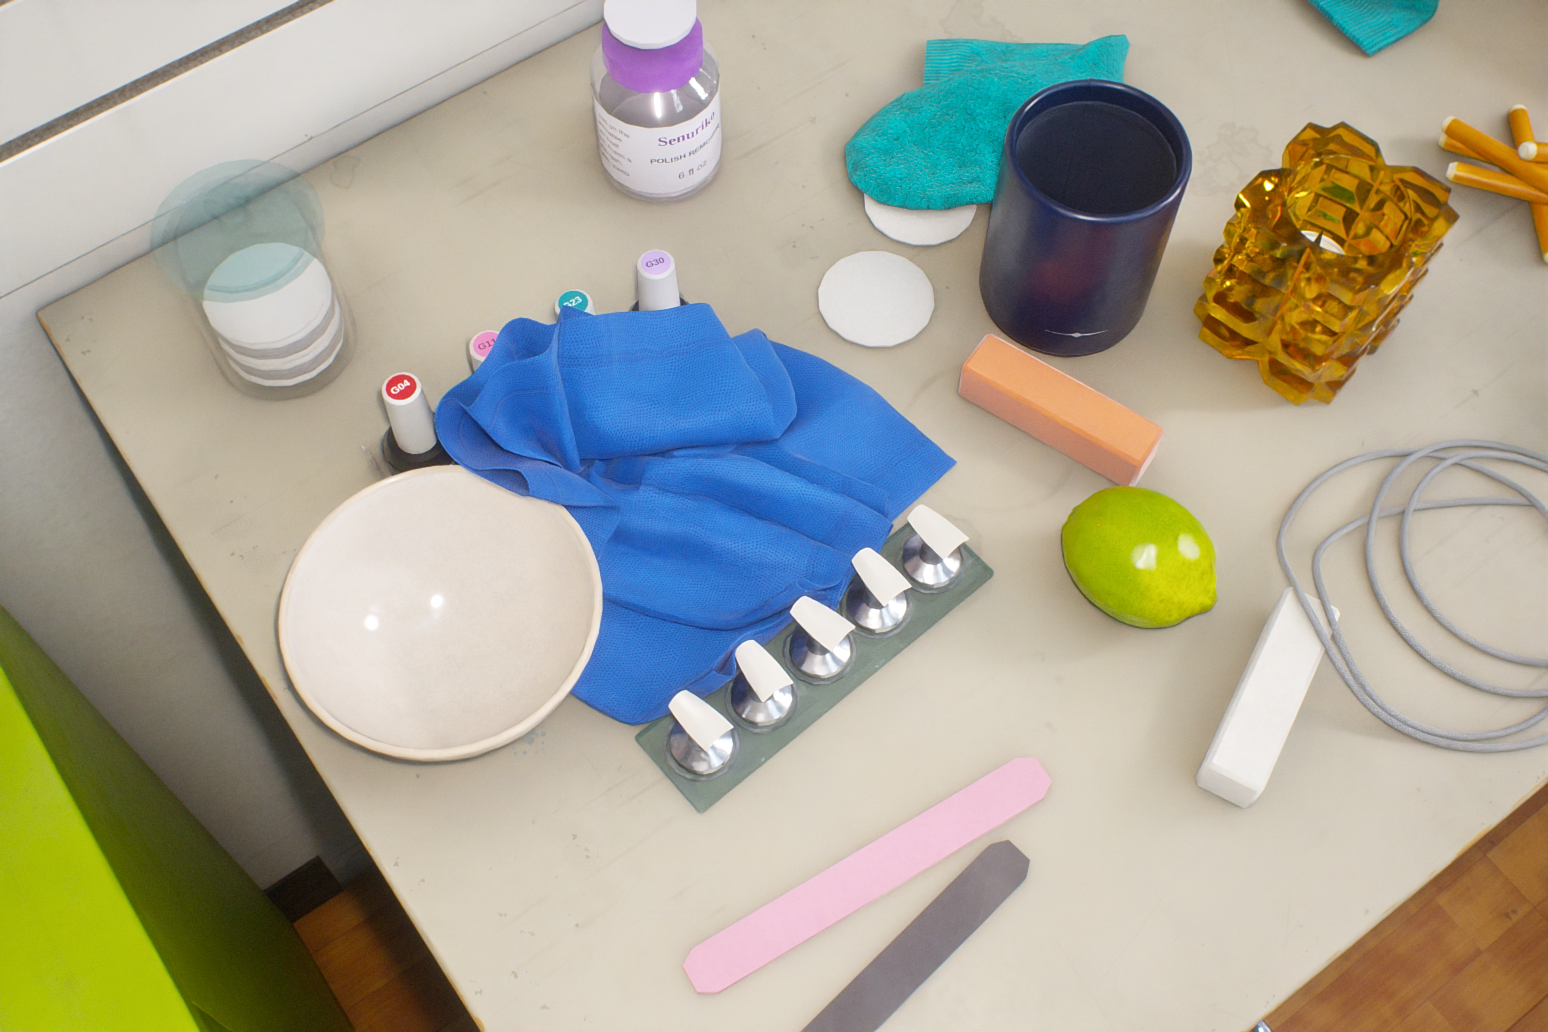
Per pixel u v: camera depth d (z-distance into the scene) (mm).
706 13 914
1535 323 822
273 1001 1069
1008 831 696
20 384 851
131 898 771
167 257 832
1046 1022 659
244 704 1228
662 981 665
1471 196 859
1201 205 854
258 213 846
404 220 845
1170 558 698
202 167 819
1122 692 726
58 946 749
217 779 1287
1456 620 744
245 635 735
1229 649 736
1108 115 767
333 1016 1400
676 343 752
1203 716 721
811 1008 661
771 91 888
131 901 766
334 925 1576
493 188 855
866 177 845
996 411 787
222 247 836
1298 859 691
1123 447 756
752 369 769
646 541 740
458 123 875
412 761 708
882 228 841
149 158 794
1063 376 774
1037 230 736
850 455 775
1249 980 668
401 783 704
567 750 711
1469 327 820
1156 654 735
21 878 763
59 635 1028
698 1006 661
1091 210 825
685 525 736
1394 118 884
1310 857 692
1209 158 869
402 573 726
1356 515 769
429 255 834
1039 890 684
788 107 882
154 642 1097
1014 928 677
